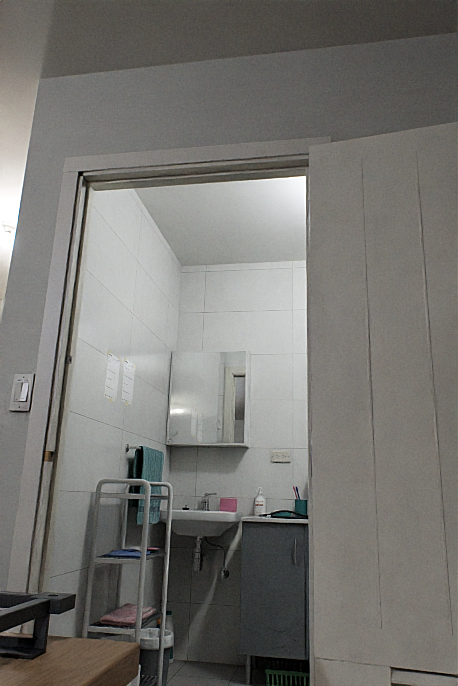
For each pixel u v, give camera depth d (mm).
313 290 1611
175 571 3247
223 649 3083
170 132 1956
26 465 1679
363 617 1332
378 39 1905
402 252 1559
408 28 1857
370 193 1641
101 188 2043
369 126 1823
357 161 1685
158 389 3236
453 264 1505
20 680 388
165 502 3330
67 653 457
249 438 3393
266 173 1895
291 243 3432
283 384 3455
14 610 416
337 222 1648
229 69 1990
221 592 3170
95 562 2326
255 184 2803
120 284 2670
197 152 1897
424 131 1643
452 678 1257
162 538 3257
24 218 1959
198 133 1934
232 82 1971
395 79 1857
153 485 2609
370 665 1300
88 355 2297
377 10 1793
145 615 2284
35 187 1990
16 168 2731
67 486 2091
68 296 1837
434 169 1600
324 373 1531
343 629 1339
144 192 2910
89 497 2280
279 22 1850
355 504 1410
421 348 1468
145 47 1970
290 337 3535
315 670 1332
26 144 2541
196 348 3625
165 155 1917
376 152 1673
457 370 1425
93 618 2296
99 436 2391
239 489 3318
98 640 502
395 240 1576
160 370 3281
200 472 3388
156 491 2920
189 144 1927
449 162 1591
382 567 1350
